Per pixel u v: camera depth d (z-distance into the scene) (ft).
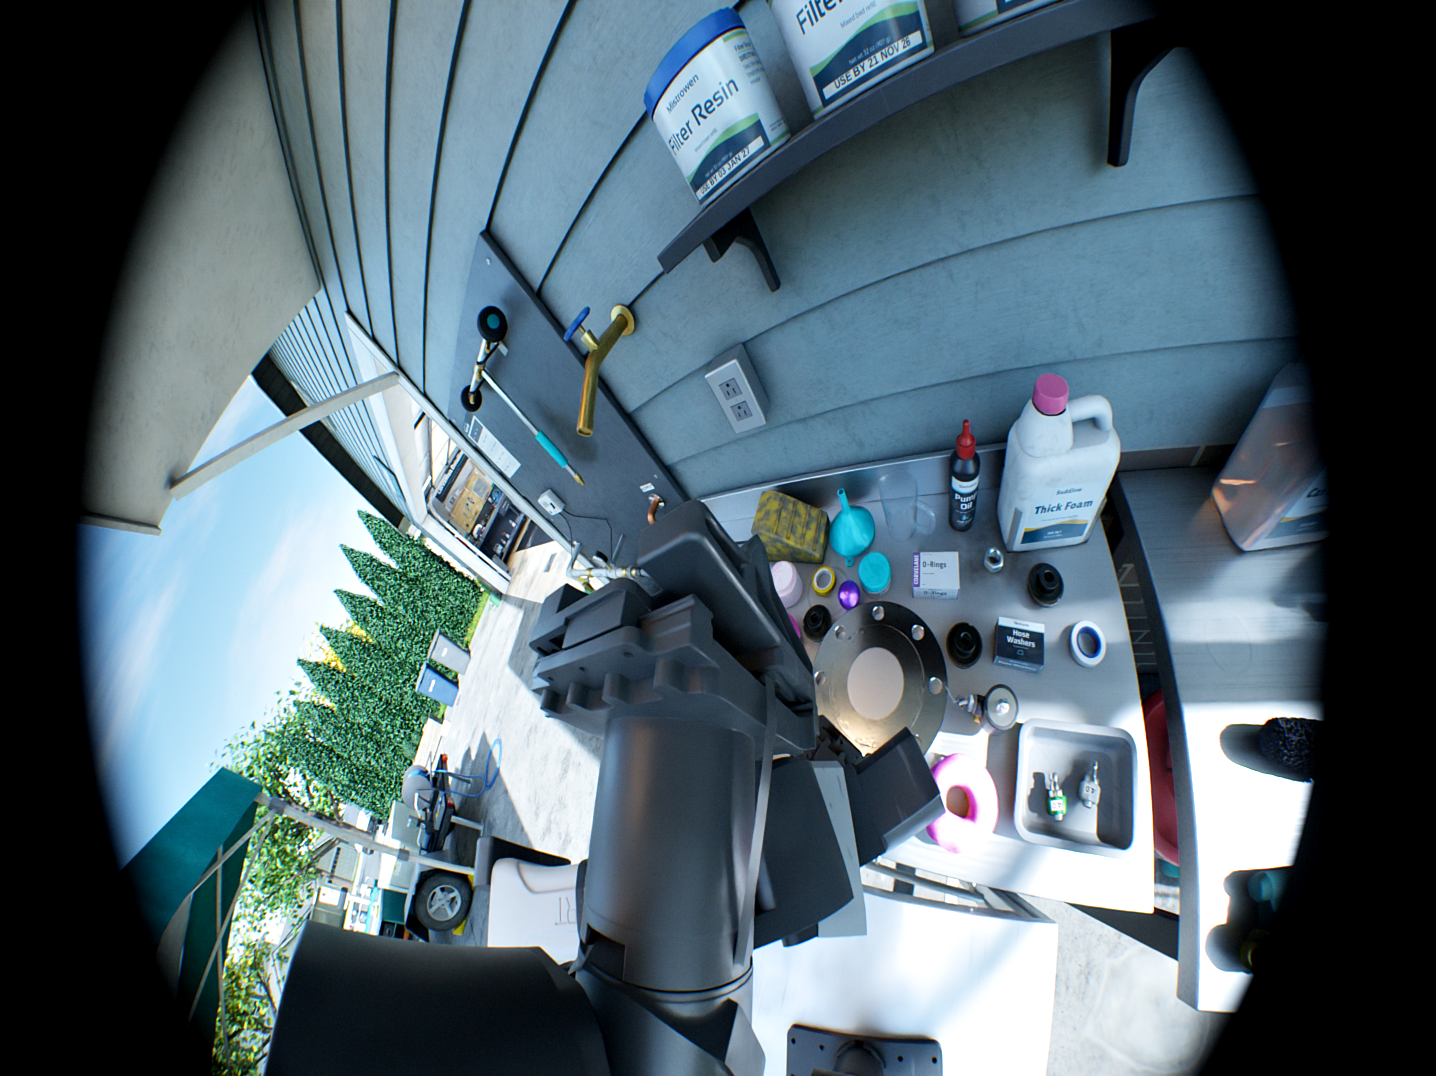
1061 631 0.881
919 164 0.660
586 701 0.285
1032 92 0.327
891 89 0.334
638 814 0.228
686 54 0.436
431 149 0.922
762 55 0.599
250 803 1.560
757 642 0.330
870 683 1.373
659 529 0.253
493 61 0.653
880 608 1.516
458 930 6.408
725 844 0.228
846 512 1.750
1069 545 0.948
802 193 0.914
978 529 1.338
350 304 2.056
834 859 0.404
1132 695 0.573
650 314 1.585
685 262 1.305
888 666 1.349
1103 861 0.464
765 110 0.533
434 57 0.583
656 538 0.250
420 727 19.442
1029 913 0.604
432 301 1.860
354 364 3.101
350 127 0.731
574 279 1.517
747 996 0.182
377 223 1.276
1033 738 0.821
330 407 2.129
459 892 6.689
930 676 1.198
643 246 1.275
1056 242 0.550
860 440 1.674
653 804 0.231
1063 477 0.772
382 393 3.388
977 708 0.936
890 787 0.494
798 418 1.736
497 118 0.842
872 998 0.730
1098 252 0.463
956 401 1.218
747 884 0.212
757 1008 0.927
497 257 1.388
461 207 1.214
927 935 0.736
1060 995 0.994
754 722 0.265
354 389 2.341
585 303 1.621
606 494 3.153
